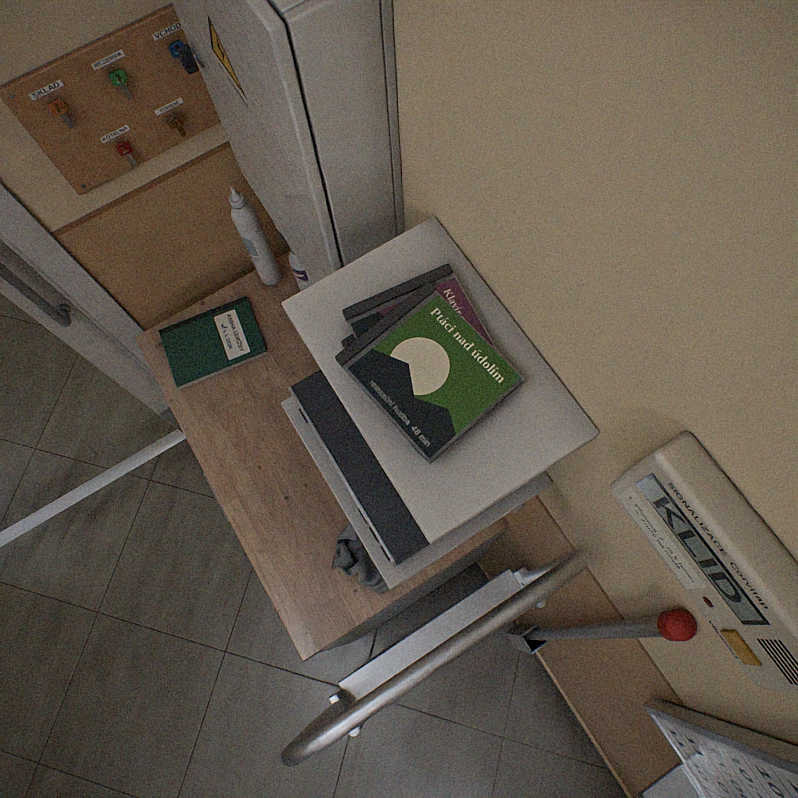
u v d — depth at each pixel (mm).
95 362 1623
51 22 869
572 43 364
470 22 445
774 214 302
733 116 294
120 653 2034
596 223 438
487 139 513
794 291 316
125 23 924
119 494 2206
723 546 445
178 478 2214
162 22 940
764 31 259
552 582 700
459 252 693
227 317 1430
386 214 787
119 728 1962
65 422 2303
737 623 490
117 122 1033
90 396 2332
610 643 1042
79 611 2083
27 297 1246
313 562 1257
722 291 362
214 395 1384
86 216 1167
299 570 1253
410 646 1197
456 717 1927
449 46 488
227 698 1975
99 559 2135
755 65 270
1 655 2049
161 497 2195
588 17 342
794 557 439
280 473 1319
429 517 600
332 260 808
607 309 486
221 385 1391
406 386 611
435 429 596
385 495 772
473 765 1883
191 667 2010
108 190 1148
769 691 592
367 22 534
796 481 393
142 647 2037
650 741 1167
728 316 369
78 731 1965
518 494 843
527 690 1942
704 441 463
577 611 1135
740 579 448
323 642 1207
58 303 1381
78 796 1906
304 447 1335
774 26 254
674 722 850
